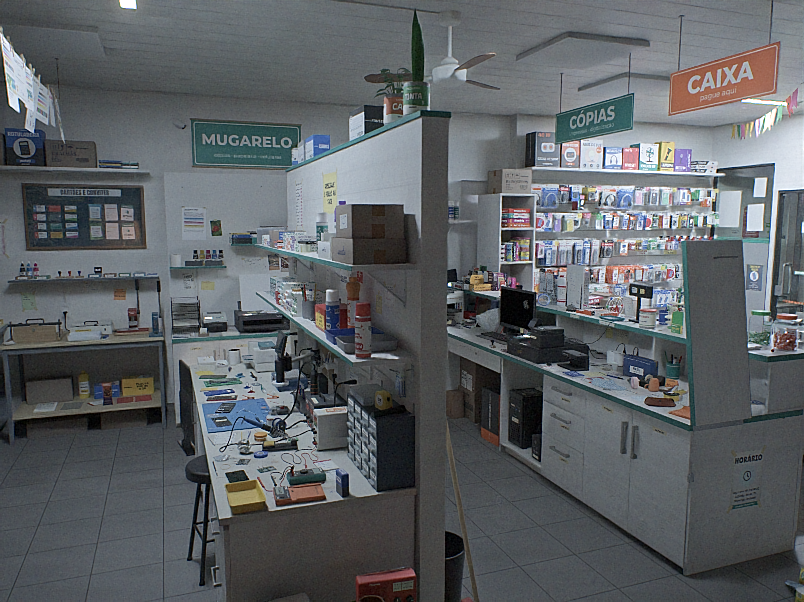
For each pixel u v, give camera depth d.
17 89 3.012
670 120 7.197
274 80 5.181
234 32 3.879
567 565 3.263
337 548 2.247
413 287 2.275
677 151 7.212
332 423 2.705
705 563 3.205
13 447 4.984
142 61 4.573
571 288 5.037
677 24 3.725
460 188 6.736
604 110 4.470
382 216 2.228
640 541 3.509
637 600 2.960
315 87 5.448
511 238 6.908
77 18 3.614
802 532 3.611
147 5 3.399
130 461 4.690
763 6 3.416
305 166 3.871
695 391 3.026
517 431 4.729
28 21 3.643
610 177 7.238
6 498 4.059
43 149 5.206
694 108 3.506
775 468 3.302
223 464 2.558
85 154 5.262
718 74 3.347
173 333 5.608
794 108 6.447
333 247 2.409
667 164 7.170
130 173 5.529
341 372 3.187
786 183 6.806
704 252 3.064
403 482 2.326
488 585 3.083
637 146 7.076
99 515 3.823
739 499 3.235
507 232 6.908
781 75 5.009
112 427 5.432
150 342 5.309
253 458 2.624
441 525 2.350
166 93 5.632
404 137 2.293
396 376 2.313
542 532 3.611
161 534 3.589
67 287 5.558
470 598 2.774
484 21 3.669
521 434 4.680
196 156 5.790
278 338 3.271
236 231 5.984
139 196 5.668
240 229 5.994
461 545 2.935
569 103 6.176
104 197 5.571
